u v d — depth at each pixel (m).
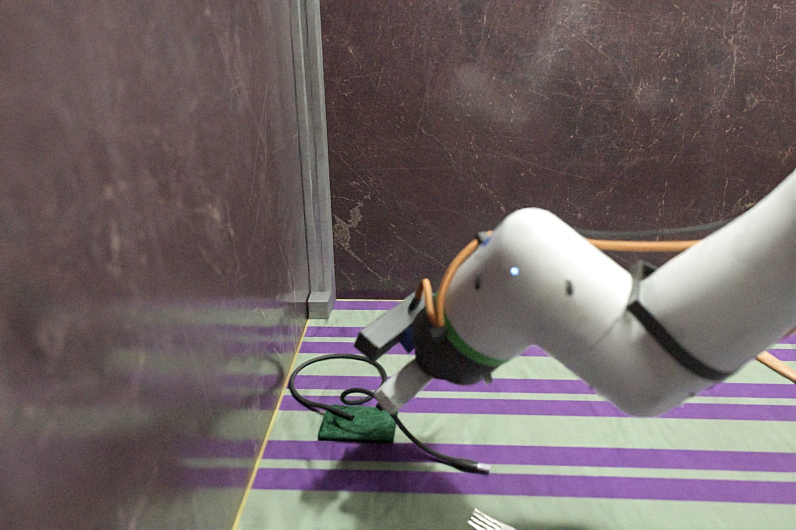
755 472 0.758
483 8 0.973
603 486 0.739
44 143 0.344
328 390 0.919
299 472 0.766
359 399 0.883
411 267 1.153
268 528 0.688
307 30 0.961
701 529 0.681
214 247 0.620
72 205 0.372
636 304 0.534
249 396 0.748
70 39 0.369
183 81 0.539
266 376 0.828
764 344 0.506
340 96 1.036
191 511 0.566
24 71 0.328
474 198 1.095
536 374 0.950
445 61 1.007
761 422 0.843
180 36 0.532
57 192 0.357
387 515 0.702
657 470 0.762
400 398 0.674
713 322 0.502
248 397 0.744
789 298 0.475
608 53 0.991
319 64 0.983
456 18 0.981
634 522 0.690
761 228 0.482
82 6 0.382
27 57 0.330
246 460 0.738
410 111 1.040
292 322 0.987
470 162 1.070
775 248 0.471
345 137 1.063
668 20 0.968
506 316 0.566
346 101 1.039
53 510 0.356
